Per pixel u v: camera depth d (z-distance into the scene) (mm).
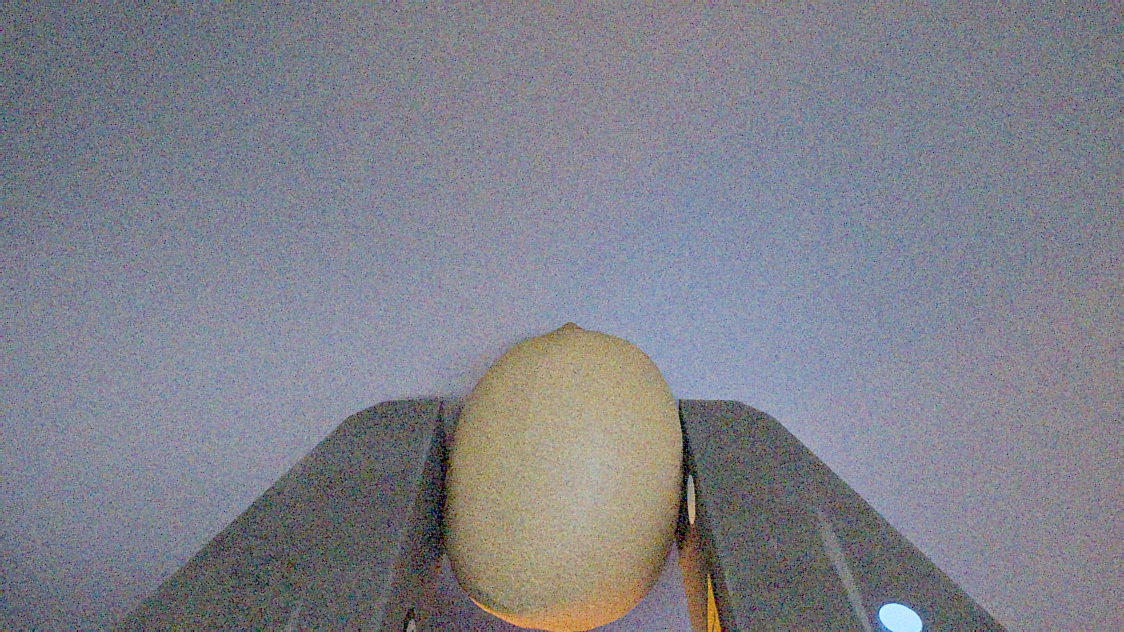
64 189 149
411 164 156
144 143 151
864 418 159
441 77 158
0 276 146
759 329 159
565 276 157
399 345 152
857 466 158
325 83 156
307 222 153
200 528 145
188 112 153
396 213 155
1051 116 170
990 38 171
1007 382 163
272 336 150
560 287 156
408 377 152
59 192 149
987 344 164
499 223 156
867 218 164
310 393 150
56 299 147
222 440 147
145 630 85
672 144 161
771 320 160
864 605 88
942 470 160
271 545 98
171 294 149
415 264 154
